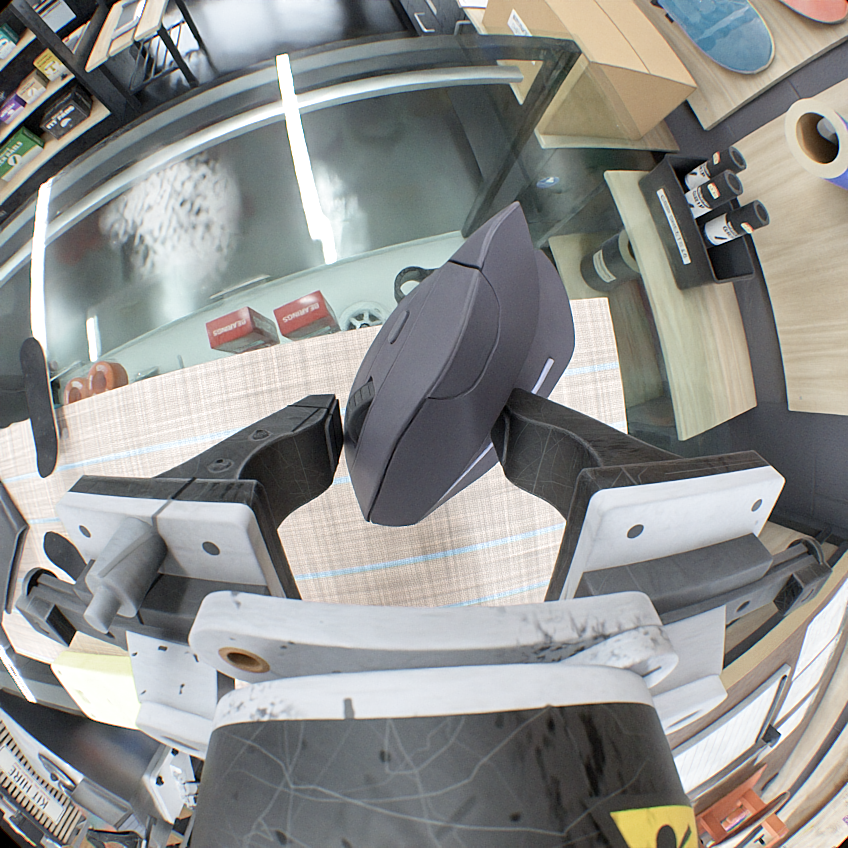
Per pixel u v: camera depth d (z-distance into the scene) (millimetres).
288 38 990
